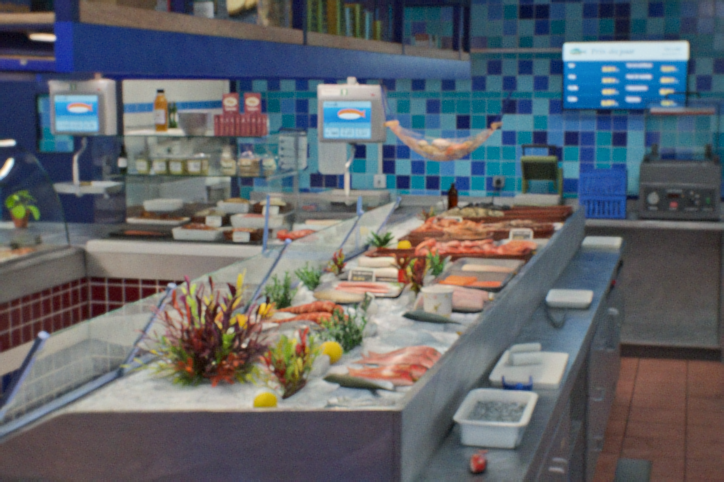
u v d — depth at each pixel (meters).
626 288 8.426
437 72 5.912
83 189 7.258
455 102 8.604
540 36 8.395
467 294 4.083
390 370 3.001
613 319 6.203
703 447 5.992
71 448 2.776
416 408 2.692
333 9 5.368
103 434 2.750
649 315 8.406
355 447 2.595
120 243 6.604
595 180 7.913
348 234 5.460
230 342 3.201
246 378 3.205
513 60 8.463
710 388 7.153
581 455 4.836
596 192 7.918
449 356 3.059
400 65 5.164
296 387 2.901
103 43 2.566
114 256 6.608
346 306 4.230
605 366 5.695
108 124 7.204
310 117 8.897
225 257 6.441
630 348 7.979
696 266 8.285
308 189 8.966
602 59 8.226
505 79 8.493
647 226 7.789
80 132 7.238
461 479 2.703
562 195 8.349
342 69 4.315
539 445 2.989
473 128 8.592
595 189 7.920
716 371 7.576
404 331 3.563
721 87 8.124
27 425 3.018
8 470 2.827
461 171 8.651
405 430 2.592
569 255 6.042
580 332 4.302
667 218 7.944
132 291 6.618
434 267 4.552
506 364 3.724
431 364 3.134
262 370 2.994
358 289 4.532
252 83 8.983
